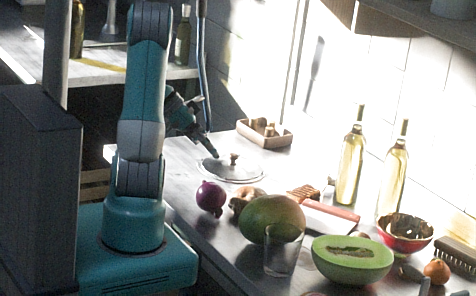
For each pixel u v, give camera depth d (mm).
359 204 2448
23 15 3659
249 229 2110
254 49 3102
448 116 2383
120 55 3348
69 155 1687
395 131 2558
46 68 1895
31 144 1676
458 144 2364
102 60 3272
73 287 1786
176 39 3294
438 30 2059
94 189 3568
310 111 2877
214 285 3495
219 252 2124
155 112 1845
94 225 2018
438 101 2407
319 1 2780
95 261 1881
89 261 1879
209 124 3090
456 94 2351
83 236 1969
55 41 1869
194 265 1961
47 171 1676
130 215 1886
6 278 1838
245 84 3171
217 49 3301
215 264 2214
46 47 1879
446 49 2363
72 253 1773
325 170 2625
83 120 4388
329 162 2681
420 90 2459
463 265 2185
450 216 2362
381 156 2619
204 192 2257
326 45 2775
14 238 1816
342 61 2719
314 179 2559
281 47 2970
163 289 1943
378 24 2570
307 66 2865
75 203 1733
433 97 2421
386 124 2586
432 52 2406
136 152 1851
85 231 1989
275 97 3029
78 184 1721
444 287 2102
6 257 1849
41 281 1760
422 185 2491
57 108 1738
